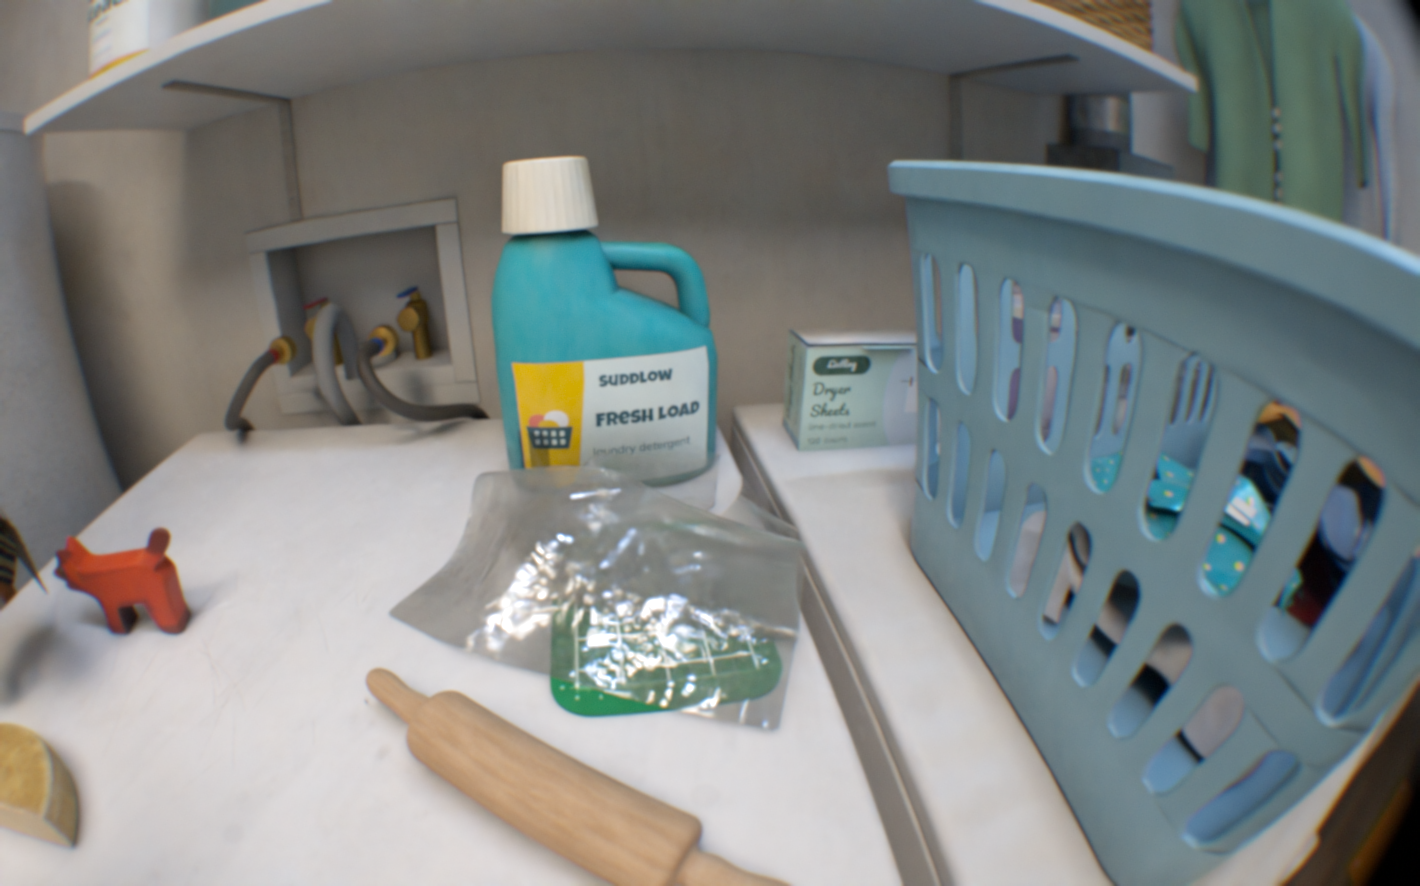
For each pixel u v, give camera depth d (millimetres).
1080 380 173
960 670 259
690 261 456
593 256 430
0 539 227
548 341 429
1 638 269
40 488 443
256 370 566
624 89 602
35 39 501
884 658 281
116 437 789
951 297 269
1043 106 568
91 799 176
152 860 157
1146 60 285
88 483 539
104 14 331
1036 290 194
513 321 431
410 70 581
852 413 508
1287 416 188
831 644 338
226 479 536
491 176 643
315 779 226
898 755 228
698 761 238
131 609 318
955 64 509
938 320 701
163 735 233
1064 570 278
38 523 435
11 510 397
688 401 458
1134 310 136
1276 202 318
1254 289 78
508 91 603
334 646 320
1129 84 363
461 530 442
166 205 642
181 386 751
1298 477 64
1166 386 124
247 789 213
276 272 701
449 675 301
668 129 620
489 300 703
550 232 421
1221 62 328
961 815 177
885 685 264
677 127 619
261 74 451
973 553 273
